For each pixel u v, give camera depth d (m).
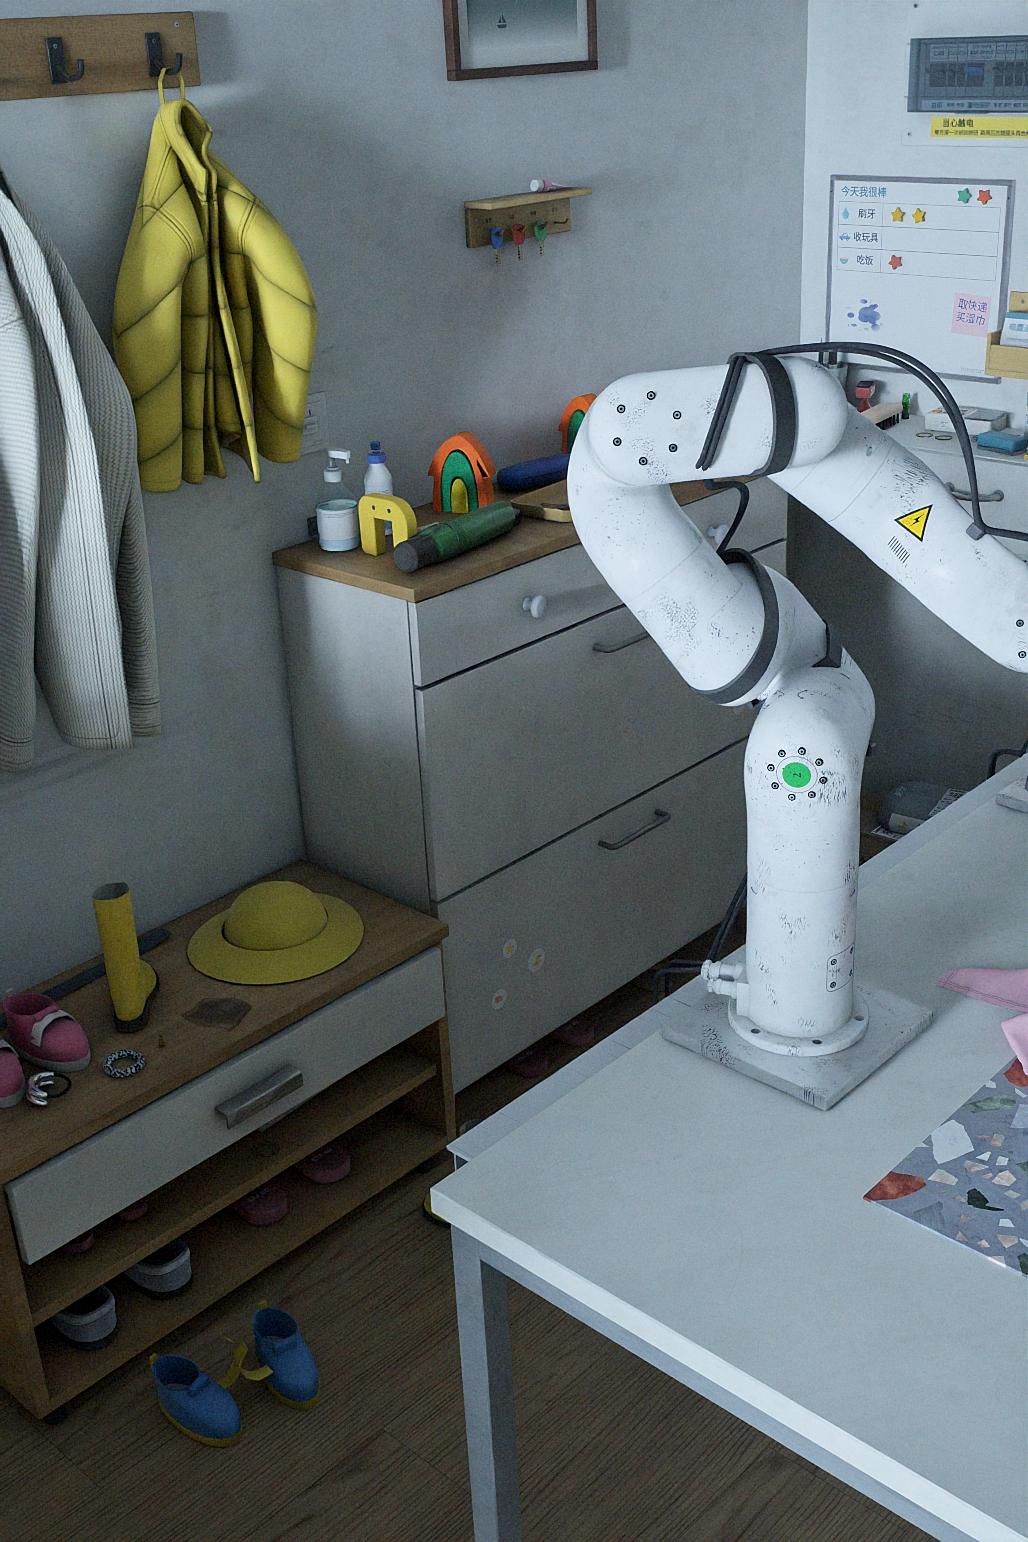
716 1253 1.232
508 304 2.690
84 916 2.377
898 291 3.121
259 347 2.256
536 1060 2.831
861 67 3.034
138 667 2.197
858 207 3.120
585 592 2.529
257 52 2.219
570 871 2.683
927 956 1.602
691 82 2.881
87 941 2.392
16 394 1.932
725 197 3.031
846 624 3.475
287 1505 2.023
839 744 1.325
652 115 2.829
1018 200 2.914
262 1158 2.332
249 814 2.560
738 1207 1.278
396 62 2.396
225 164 2.228
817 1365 1.125
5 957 2.294
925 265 3.066
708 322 3.088
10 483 1.973
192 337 2.145
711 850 2.979
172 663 2.377
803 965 1.413
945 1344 1.137
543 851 2.617
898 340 3.156
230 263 2.164
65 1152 2.012
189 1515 2.015
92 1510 2.028
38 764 2.254
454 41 2.437
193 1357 2.258
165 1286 2.251
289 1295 2.362
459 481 2.567
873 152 3.075
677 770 2.835
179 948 2.404
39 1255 2.007
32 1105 2.063
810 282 3.260
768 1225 1.257
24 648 2.058
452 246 2.568
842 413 1.239
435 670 2.328
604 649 2.562
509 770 2.504
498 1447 1.413
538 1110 1.409
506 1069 2.849
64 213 2.073
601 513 1.340
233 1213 2.425
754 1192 1.293
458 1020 2.568
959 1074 1.423
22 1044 2.144
